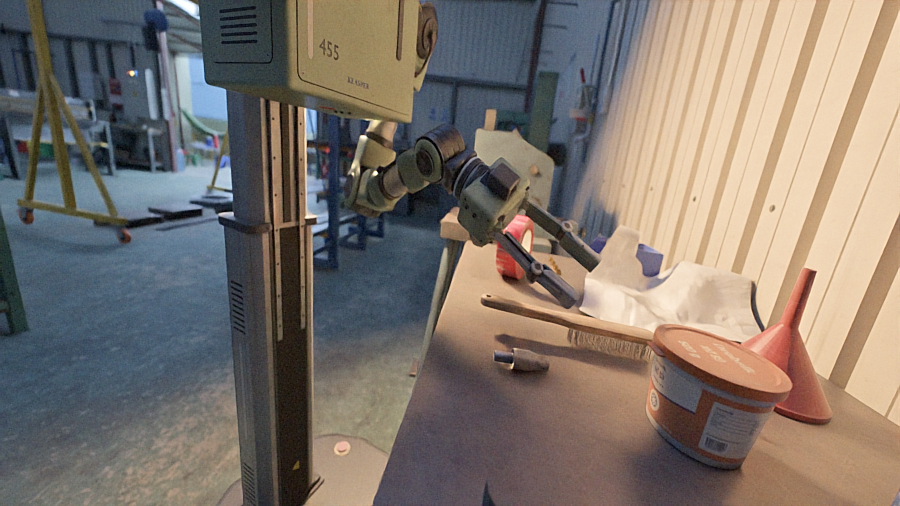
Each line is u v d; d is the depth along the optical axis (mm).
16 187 4352
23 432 1186
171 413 1346
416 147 475
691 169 897
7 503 973
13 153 4703
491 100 5942
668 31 1142
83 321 1842
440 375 364
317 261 3112
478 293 604
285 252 641
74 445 1166
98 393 1392
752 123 699
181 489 1075
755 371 290
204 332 1895
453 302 552
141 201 4530
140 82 6626
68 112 2806
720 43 839
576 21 2744
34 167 2996
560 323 464
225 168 9249
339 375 1700
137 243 3051
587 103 1846
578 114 1889
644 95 1252
